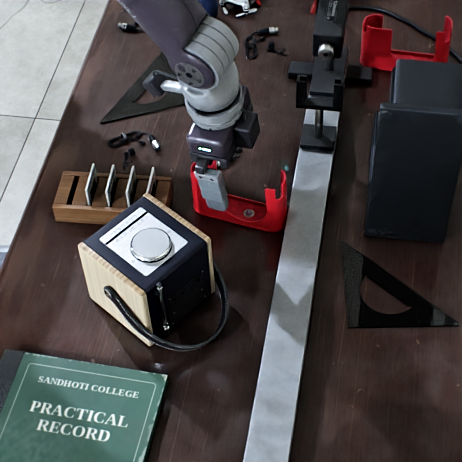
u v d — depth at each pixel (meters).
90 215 1.387
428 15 1.663
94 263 1.227
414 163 1.247
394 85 1.249
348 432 1.176
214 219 1.396
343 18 1.437
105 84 1.588
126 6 1.075
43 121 2.798
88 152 1.492
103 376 1.225
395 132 1.213
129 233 1.241
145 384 1.215
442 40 1.513
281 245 1.361
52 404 1.202
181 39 1.089
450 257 1.335
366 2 1.692
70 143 1.506
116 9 1.710
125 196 1.392
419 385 1.212
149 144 1.497
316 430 1.179
